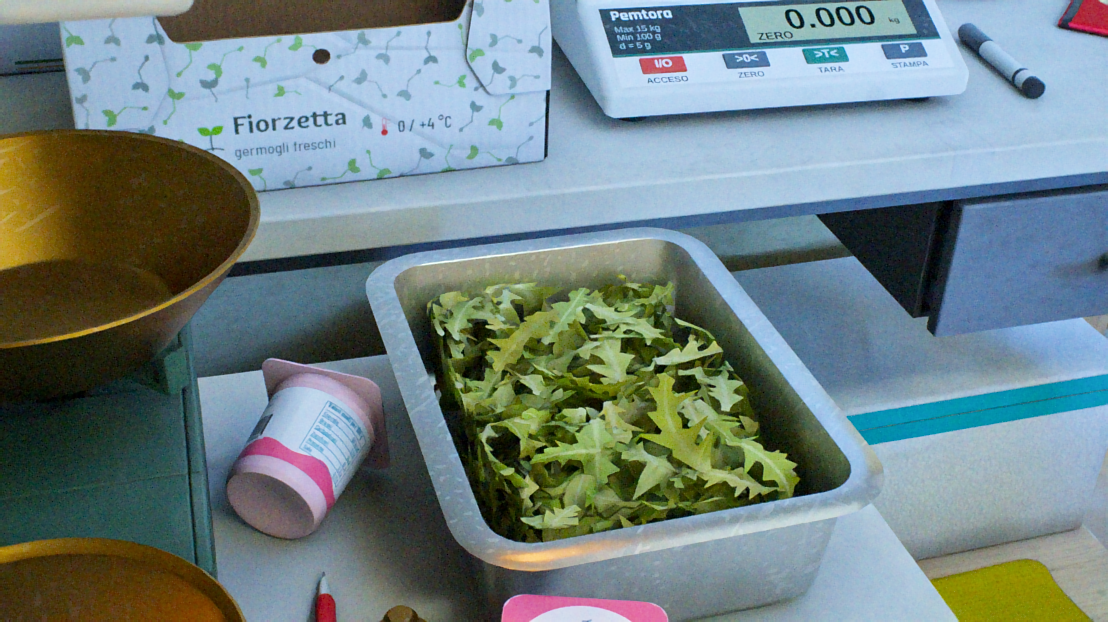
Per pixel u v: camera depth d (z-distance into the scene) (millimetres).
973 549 1554
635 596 581
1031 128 985
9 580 463
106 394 610
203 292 539
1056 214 1042
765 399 673
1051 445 1493
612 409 643
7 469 561
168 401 606
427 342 756
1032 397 1441
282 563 636
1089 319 1952
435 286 742
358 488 685
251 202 593
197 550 523
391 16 1020
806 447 635
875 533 669
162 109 805
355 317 1609
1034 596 1472
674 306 777
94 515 538
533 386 652
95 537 477
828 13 1010
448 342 695
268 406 659
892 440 1412
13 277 626
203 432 696
